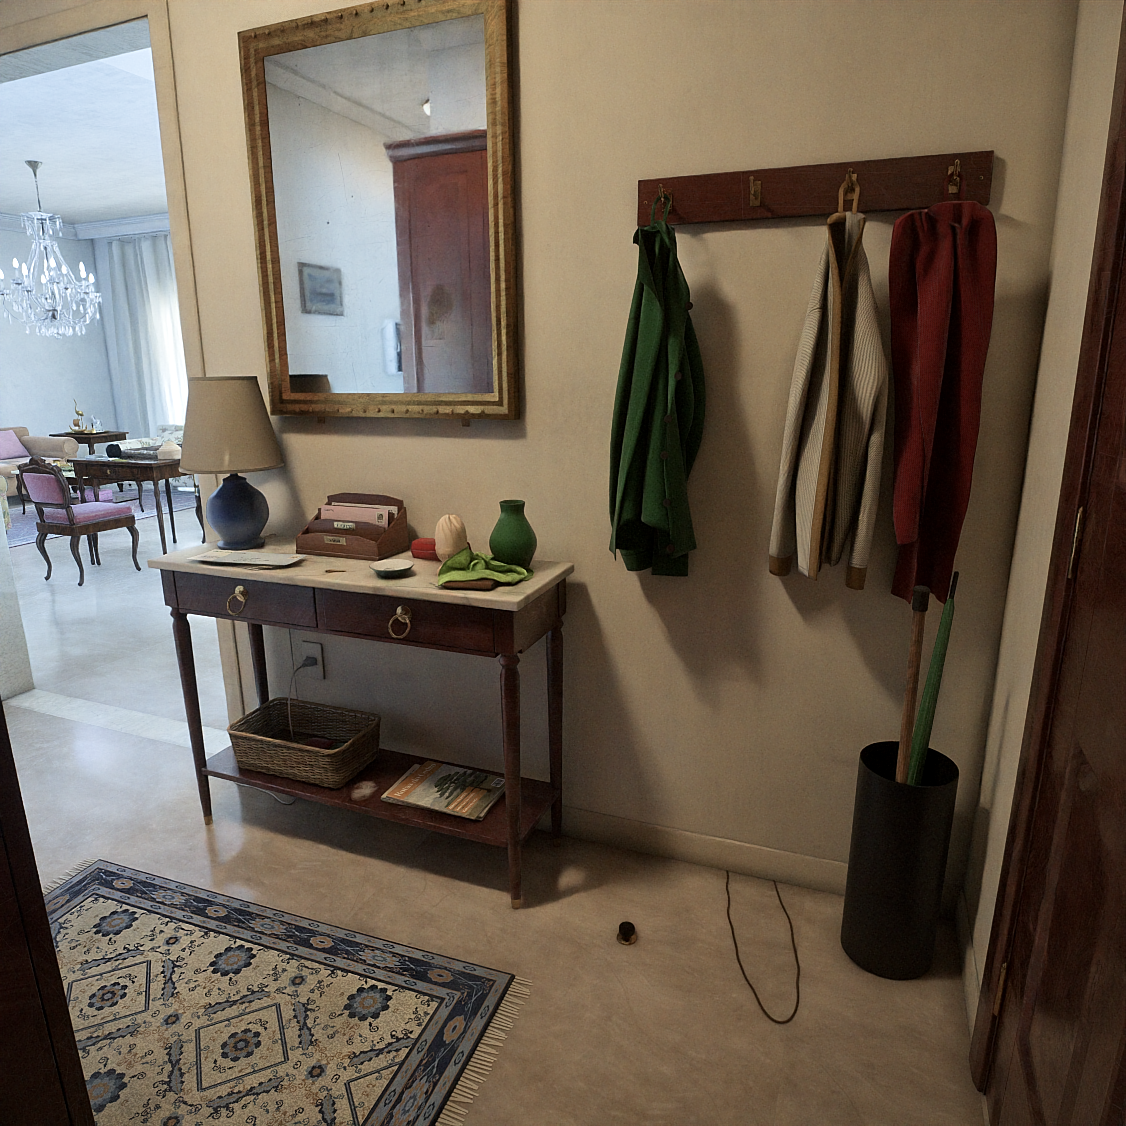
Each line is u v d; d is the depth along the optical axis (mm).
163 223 8518
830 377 1552
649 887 1996
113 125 5330
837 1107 1386
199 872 2061
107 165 6382
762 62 1597
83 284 6355
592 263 1825
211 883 2017
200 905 1919
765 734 1938
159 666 3498
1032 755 1253
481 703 2234
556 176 1808
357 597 1856
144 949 1769
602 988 1669
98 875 2031
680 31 1639
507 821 1859
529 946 1794
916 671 1508
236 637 2533
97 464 5068
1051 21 1404
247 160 2103
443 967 1719
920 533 1597
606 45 1700
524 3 1742
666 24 1646
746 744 1963
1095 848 963
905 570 1671
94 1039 1524
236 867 2083
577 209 1808
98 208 8084
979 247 1452
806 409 1615
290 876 2046
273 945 1785
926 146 1525
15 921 623
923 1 1470
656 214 1729
